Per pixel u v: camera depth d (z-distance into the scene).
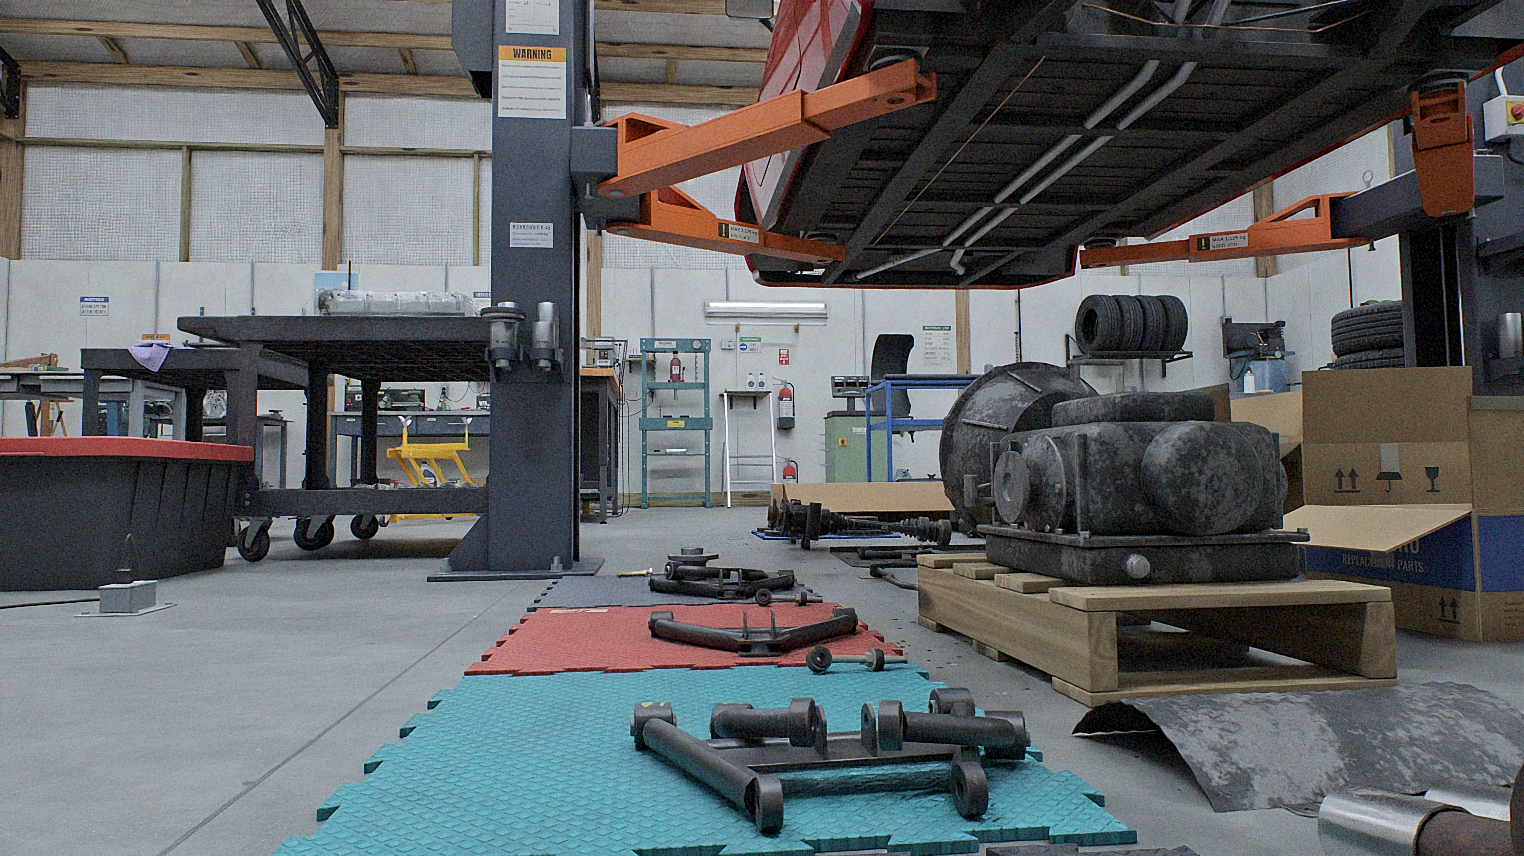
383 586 2.344
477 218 9.057
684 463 9.083
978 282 4.799
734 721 0.795
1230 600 1.075
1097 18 2.026
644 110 9.381
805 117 2.119
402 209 9.056
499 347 2.418
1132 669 1.245
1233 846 0.650
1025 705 1.056
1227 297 9.835
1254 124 2.411
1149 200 3.184
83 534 2.331
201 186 8.874
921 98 2.023
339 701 1.111
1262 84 2.245
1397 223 3.093
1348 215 3.235
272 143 8.962
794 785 0.759
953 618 1.476
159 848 0.666
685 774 0.790
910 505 4.452
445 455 6.003
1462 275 2.989
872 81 2.005
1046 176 2.873
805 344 9.294
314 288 8.799
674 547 3.587
